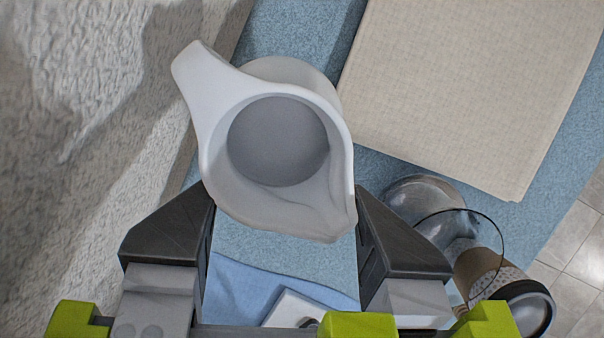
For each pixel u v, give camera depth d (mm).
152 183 296
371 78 279
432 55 273
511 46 275
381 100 284
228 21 309
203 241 121
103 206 200
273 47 288
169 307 107
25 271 134
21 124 97
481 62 279
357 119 291
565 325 1532
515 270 275
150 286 107
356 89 283
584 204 1327
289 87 130
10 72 83
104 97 145
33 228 128
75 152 140
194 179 322
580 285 1459
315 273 358
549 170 331
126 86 162
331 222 162
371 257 141
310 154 234
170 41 193
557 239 1374
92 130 147
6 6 72
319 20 282
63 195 144
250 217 150
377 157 321
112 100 154
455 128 296
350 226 159
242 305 367
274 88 130
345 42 288
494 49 276
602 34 289
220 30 295
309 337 111
